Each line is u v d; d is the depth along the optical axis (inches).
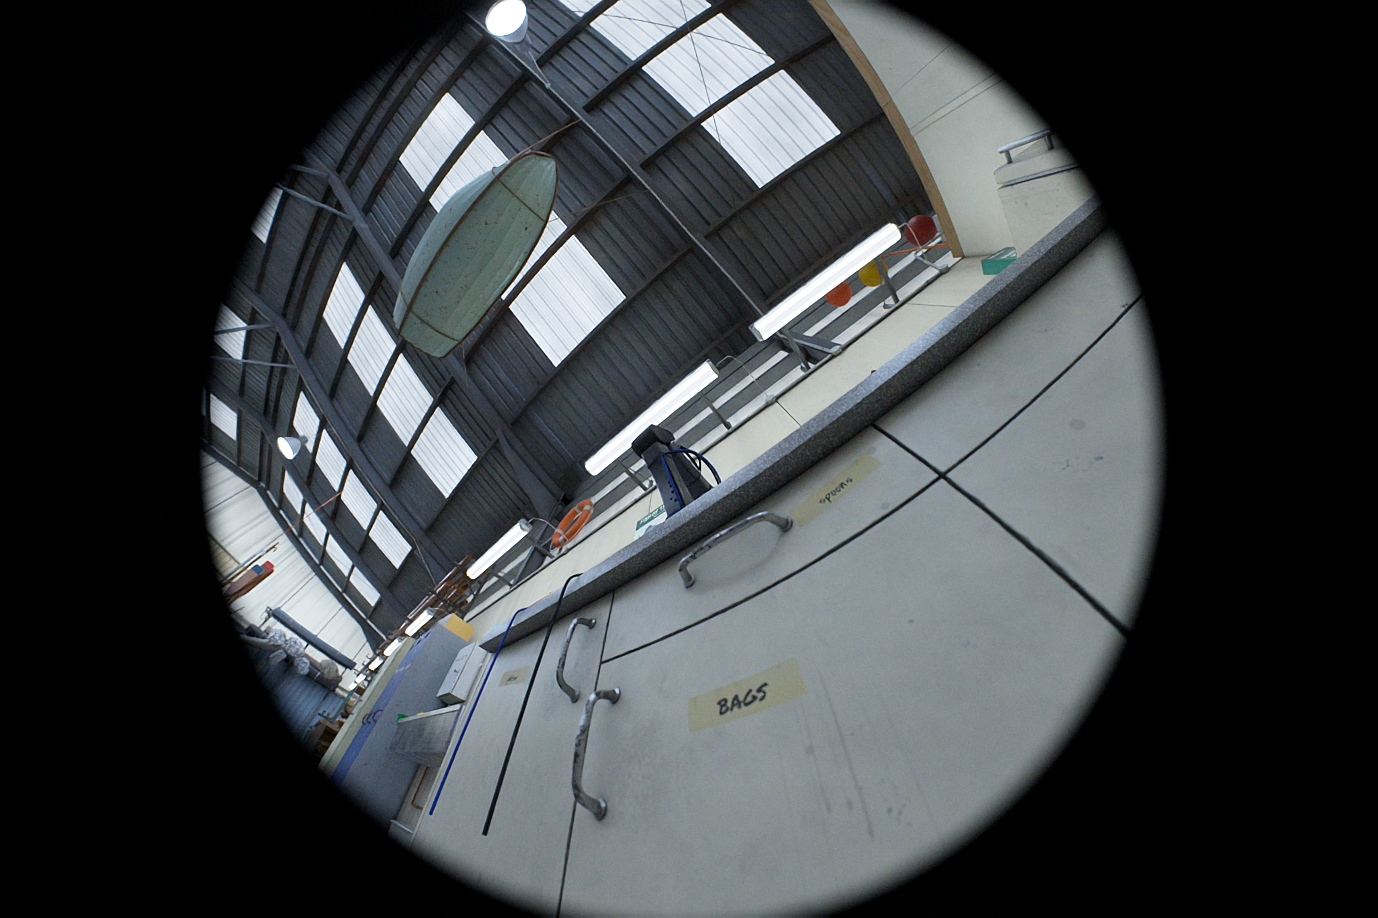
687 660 11.99
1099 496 5.21
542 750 12.22
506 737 14.54
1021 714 3.96
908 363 13.71
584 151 129.30
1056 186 17.86
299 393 199.28
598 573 20.27
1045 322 9.88
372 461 209.88
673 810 7.07
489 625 99.53
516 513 196.70
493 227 89.62
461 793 12.29
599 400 171.72
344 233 149.26
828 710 7.15
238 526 211.16
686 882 5.04
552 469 189.12
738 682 9.70
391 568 253.54
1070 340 8.37
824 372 70.08
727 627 12.07
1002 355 10.98
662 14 97.09
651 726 10.29
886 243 60.86
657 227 140.25
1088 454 6.00
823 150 114.50
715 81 111.10
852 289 115.65
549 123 123.40
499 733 15.22
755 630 11.08
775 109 112.85
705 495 18.52
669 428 143.59
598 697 11.81
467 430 187.83
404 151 130.25
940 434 11.24
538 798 9.81
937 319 51.55
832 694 7.44
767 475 16.45
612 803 8.21
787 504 15.30
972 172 41.29
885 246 61.46
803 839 4.78
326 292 160.85
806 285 67.65
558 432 180.76
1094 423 6.24
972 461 9.32
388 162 127.12
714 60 106.16
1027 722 3.76
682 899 4.67
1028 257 11.31
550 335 162.76
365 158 129.46
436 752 30.34
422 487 209.54
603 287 152.11
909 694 6.06
